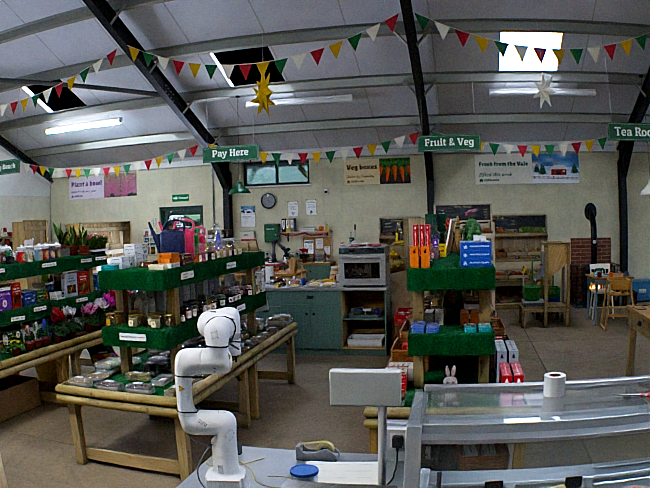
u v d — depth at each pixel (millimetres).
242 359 4878
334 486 1587
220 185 12556
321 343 7751
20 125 11101
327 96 9933
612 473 1884
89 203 13287
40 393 5459
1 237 11399
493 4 7553
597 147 10792
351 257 7604
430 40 8499
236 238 12529
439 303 4754
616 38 7785
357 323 8247
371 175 11864
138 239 13035
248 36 8645
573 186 11012
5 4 7604
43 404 5431
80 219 13361
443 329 3843
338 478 1870
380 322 8178
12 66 9252
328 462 2012
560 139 10944
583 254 11011
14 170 9720
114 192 13119
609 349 7014
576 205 11016
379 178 11833
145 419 5177
